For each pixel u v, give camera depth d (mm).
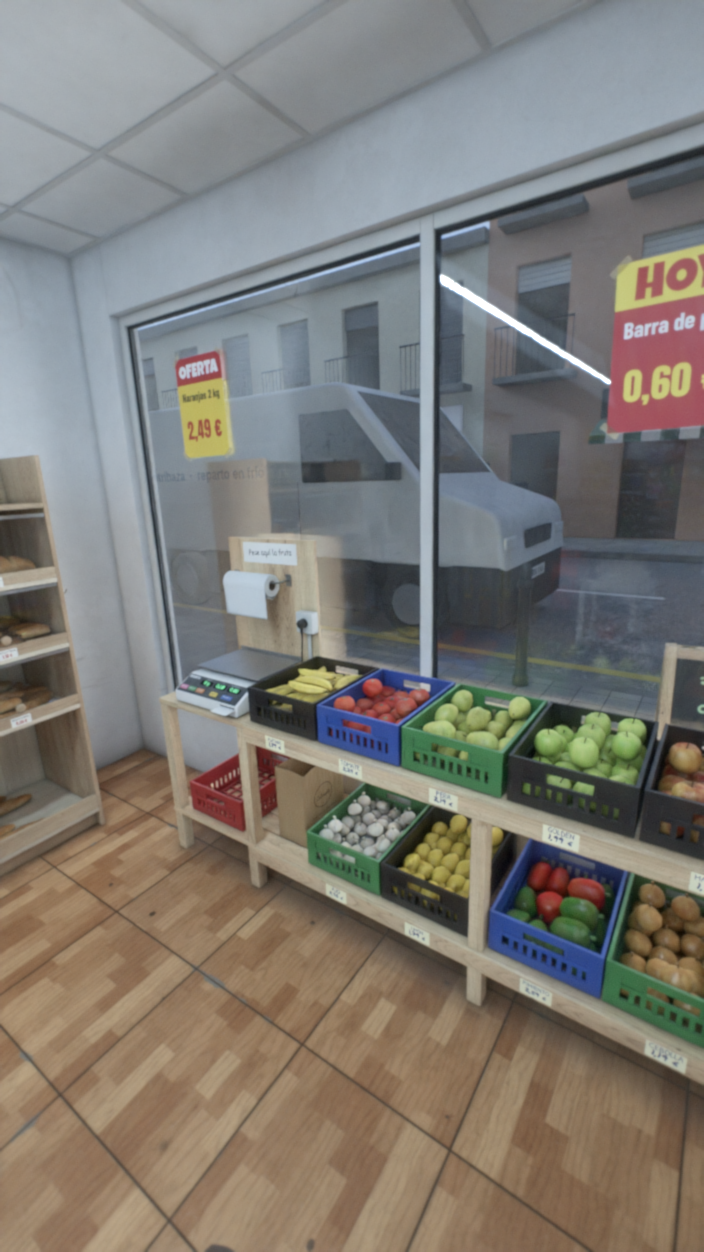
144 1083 1437
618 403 1502
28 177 1913
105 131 1680
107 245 2409
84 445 2749
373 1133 1309
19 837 2230
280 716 1844
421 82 1511
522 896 1658
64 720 2498
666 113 1253
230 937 1891
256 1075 1446
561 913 1560
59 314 2574
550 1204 1171
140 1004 1656
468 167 1514
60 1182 1238
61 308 2578
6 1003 1674
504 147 1453
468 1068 1445
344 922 1934
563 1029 1537
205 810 2242
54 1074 1467
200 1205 1190
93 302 2555
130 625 3036
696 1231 1122
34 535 2242
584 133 1348
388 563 5530
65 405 2648
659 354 1423
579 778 1291
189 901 2058
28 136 1690
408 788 1549
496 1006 1611
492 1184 1208
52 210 2145
